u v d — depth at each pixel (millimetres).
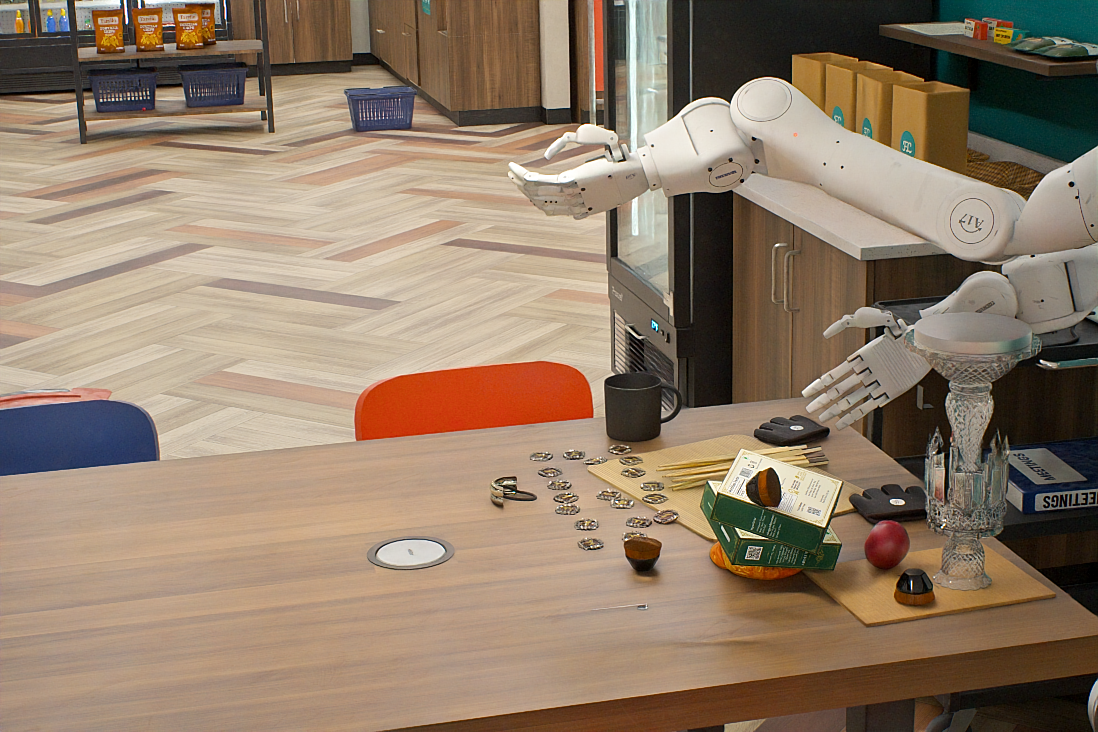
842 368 2419
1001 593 2075
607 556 2218
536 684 1890
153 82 11275
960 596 2069
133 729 1816
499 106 11449
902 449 4058
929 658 1931
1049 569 4259
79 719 1839
